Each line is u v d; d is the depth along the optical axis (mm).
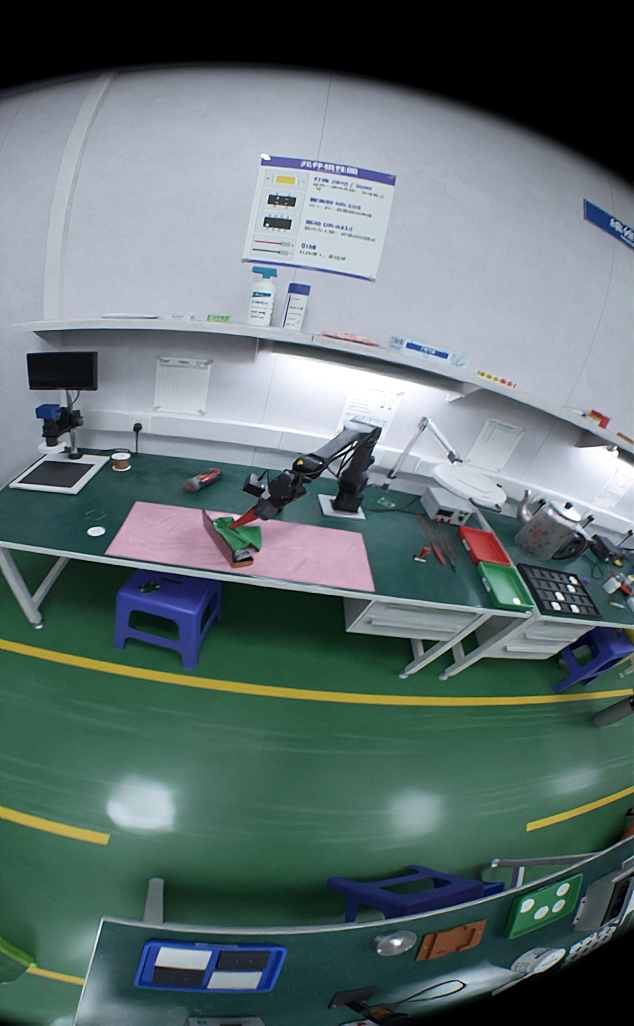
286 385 1233
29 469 1324
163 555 1036
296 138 329
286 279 891
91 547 1035
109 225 738
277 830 971
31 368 1054
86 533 1082
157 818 987
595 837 639
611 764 1002
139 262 876
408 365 958
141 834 926
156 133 330
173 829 956
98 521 1132
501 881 615
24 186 523
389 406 1226
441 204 485
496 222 472
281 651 1639
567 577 1145
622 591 1122
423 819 974
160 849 882
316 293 919
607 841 577
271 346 1114
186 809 1028
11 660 1446
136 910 643
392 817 997
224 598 1867
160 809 1019
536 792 987
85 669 1467
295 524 1213
